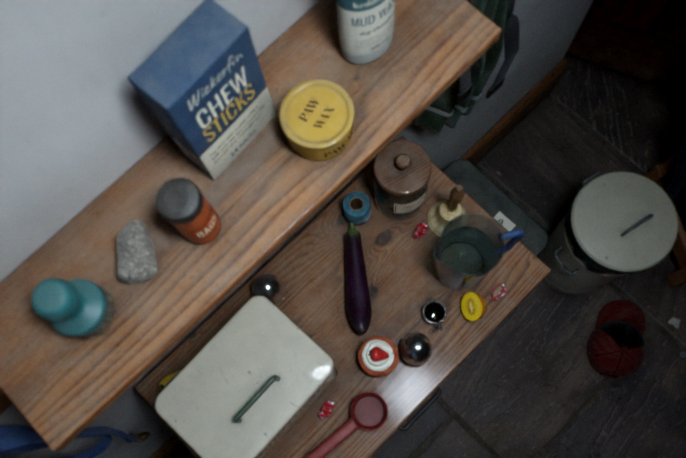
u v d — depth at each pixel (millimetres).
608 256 1499
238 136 608
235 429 905
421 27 662
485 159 2048
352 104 601
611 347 1820
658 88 2080
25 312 608
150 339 597
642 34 1885
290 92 606
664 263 1945
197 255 614
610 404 1855
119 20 488
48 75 475
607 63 2068
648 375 1870
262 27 635
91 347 597
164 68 493
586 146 2044
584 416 1850
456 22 661
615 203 1515
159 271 612
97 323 571
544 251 1854
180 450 1845
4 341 602
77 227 626
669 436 1828
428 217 1141
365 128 638
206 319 1189
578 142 2048
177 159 638
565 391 1868
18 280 616
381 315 1110
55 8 436
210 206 574
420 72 650
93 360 594
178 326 599
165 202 536
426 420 1866
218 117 554
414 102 642
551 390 1870
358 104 644
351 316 1069
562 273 1761
